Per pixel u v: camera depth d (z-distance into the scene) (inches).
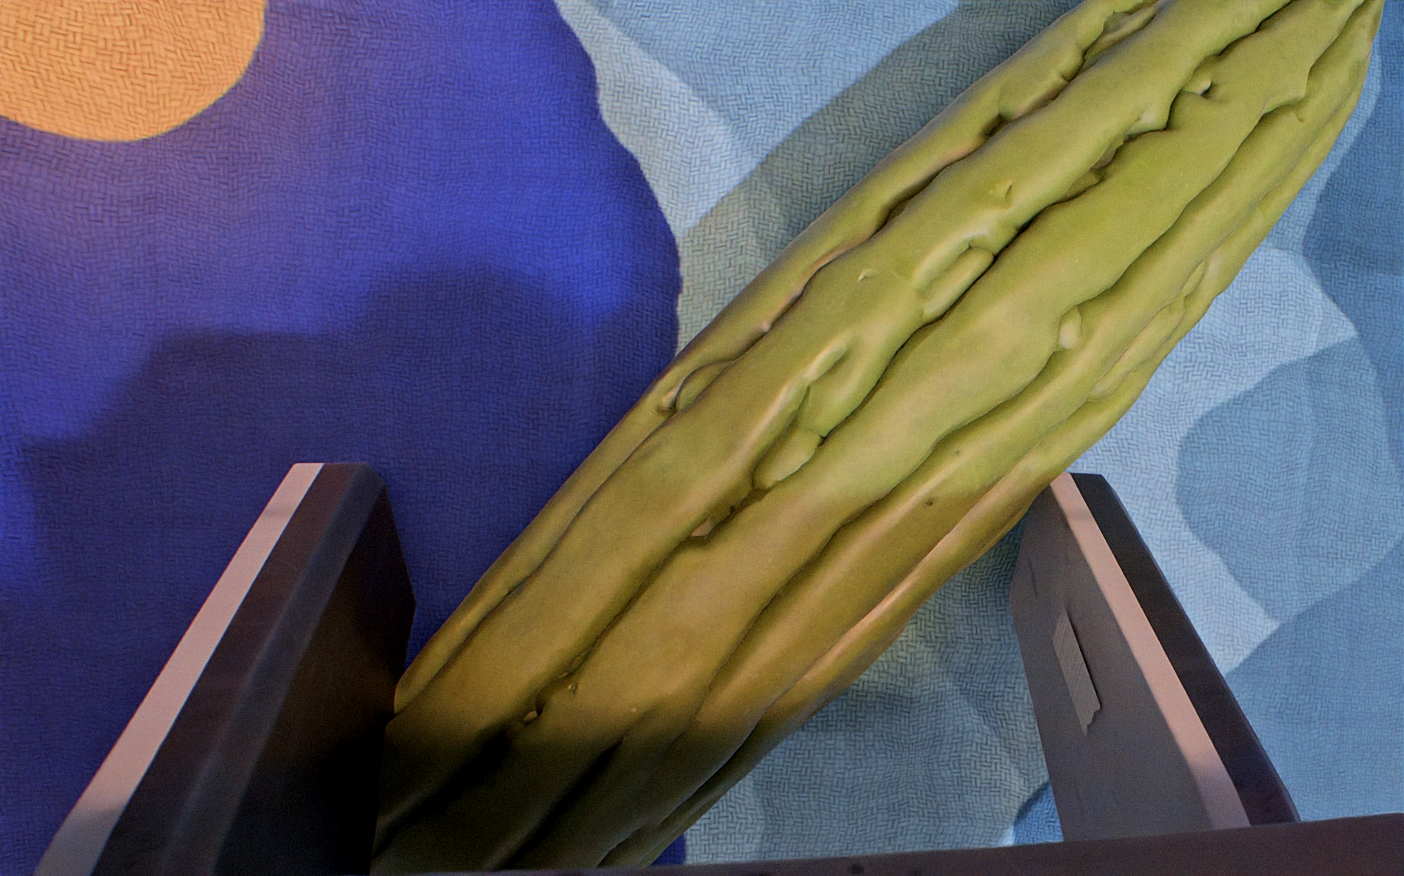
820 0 4.48
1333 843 2.46
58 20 3.69
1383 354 5.51
